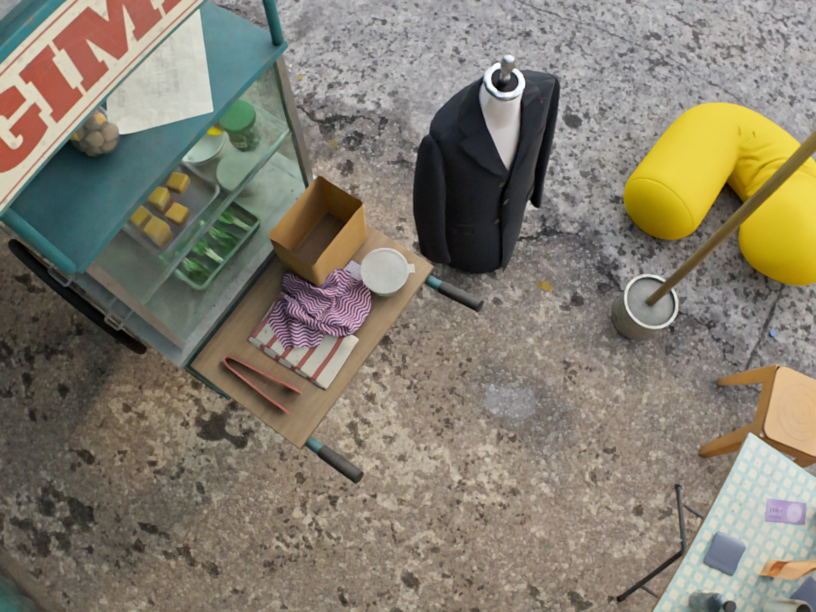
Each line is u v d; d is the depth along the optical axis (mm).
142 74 1185
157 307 1653
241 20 1226
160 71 1186
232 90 1168
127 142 1134
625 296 2375
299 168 1783
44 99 541
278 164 1788
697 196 2404
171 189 1410
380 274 1725
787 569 1446
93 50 558
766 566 1542
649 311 2367
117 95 1170
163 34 629
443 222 2191
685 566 1572
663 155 2472
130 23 579
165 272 1373
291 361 1642
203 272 1657
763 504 1618
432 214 2133
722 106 2539
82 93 579
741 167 2538
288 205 1745
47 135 570
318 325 1635
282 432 1590
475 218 2205
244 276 1679
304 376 1633
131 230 1390
